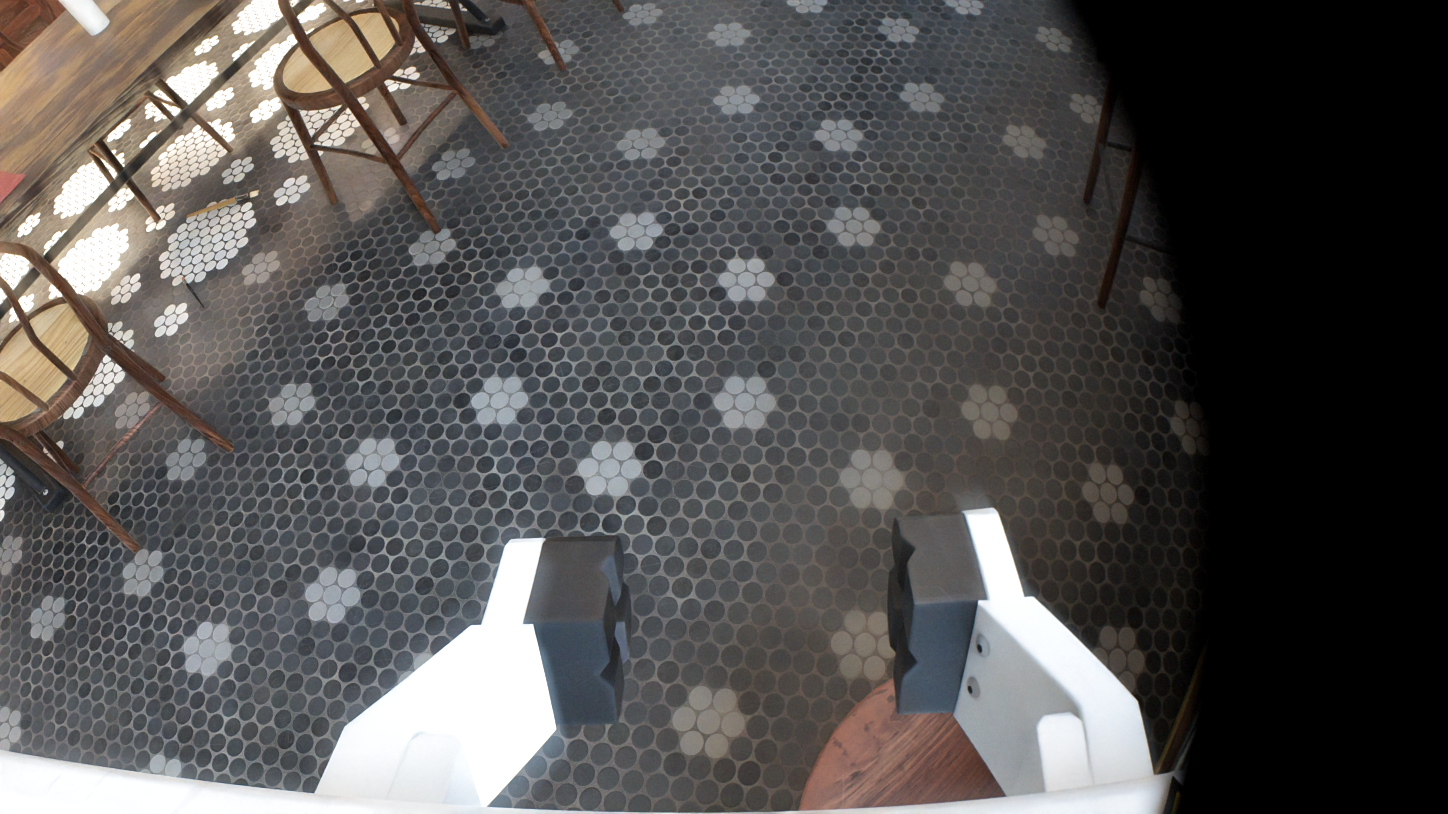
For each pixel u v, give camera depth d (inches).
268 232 104.30
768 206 66.92
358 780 3.46
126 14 87.54
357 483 79.59
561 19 94.28
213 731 75.70
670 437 64.05
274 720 72.89
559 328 74.73
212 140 122.61
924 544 3.02
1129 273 41.00
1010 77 53.74
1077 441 41.74
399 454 78.45
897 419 52.67
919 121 59.63
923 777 24.07
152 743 78.65
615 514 64.10
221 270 105.72
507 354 76.71
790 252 63.84
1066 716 1.99
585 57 88.79
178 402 85.91
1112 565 37.02
